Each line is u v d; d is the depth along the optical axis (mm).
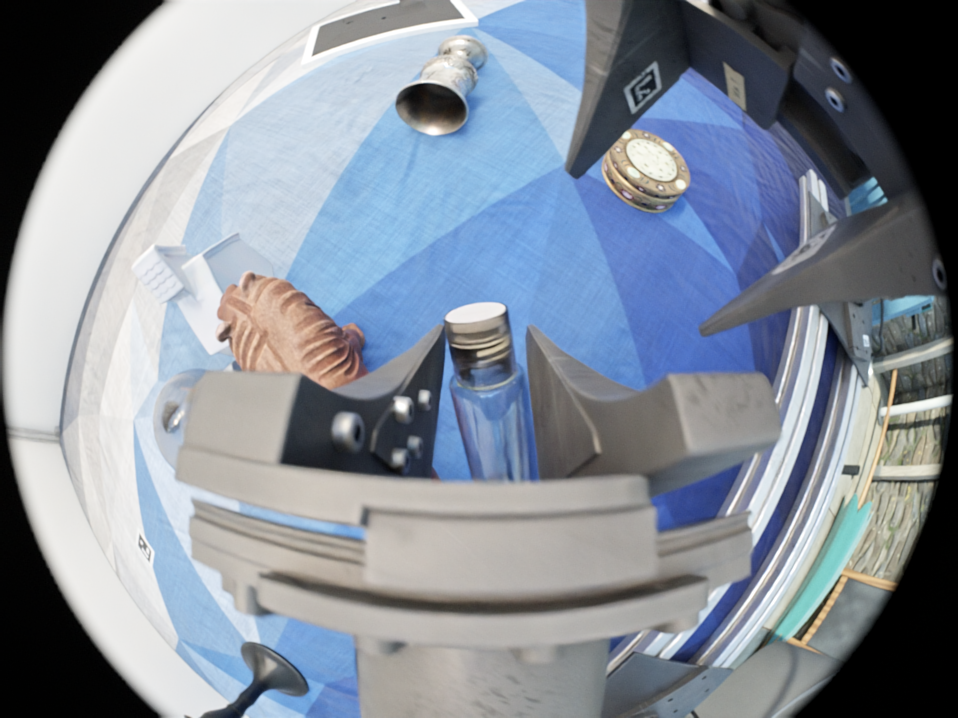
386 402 74
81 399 264
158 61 150
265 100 328
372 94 316
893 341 824
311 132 308
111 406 263
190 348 272
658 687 171
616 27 51
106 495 242
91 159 155
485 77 317
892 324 785
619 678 177
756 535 199
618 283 274
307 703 207
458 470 254
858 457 986
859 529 670
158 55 137
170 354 271
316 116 313
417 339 269
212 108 339
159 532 239
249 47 309
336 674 220
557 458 95
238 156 309
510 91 312
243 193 298
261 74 345
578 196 288
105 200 246
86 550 174
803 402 219
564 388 86
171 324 276
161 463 253
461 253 279
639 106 91
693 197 289
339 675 219
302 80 331
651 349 266
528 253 279
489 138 299
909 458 552
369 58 332
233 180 302
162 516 243
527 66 321
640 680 175
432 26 330
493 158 295
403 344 269
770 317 269
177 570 232
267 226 289
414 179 292
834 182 52
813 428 250
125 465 251
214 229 292
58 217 136
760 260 279
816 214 243
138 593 216
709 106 319
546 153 296
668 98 317
